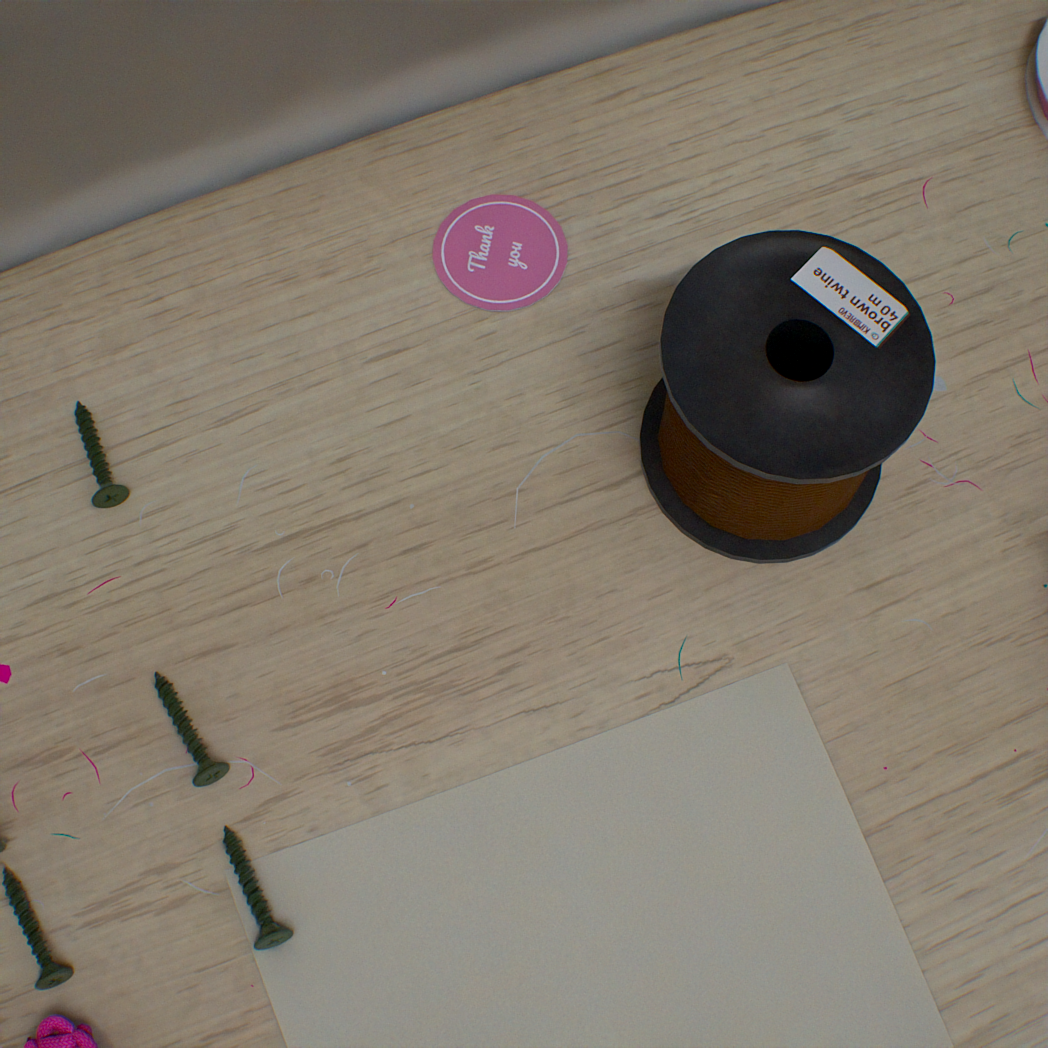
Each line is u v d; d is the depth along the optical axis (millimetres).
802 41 476
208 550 418
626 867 394
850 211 457
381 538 421
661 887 392
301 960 384
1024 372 441
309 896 389
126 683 406
